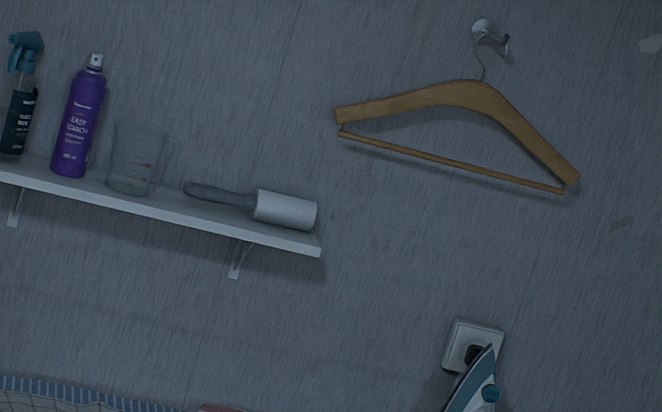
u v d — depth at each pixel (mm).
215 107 2720
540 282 2902
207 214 2650
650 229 2906
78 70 2666
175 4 2661
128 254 2768
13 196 2706
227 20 2681
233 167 2754
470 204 2839
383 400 2919
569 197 2864
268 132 2746
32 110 2585
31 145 2689
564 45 2784
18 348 2785
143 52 2675
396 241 2837
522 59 2779
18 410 2556
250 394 2875
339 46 2723
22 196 2708
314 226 2806
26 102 2566
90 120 2597
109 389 2832
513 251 2877
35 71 2656
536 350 2938
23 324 2774
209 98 2714
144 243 2767
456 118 2791
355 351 2884
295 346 2863
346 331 2870
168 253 2779
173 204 2647
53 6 2631
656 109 2843
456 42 2753
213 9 2673
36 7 2627
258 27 2693
